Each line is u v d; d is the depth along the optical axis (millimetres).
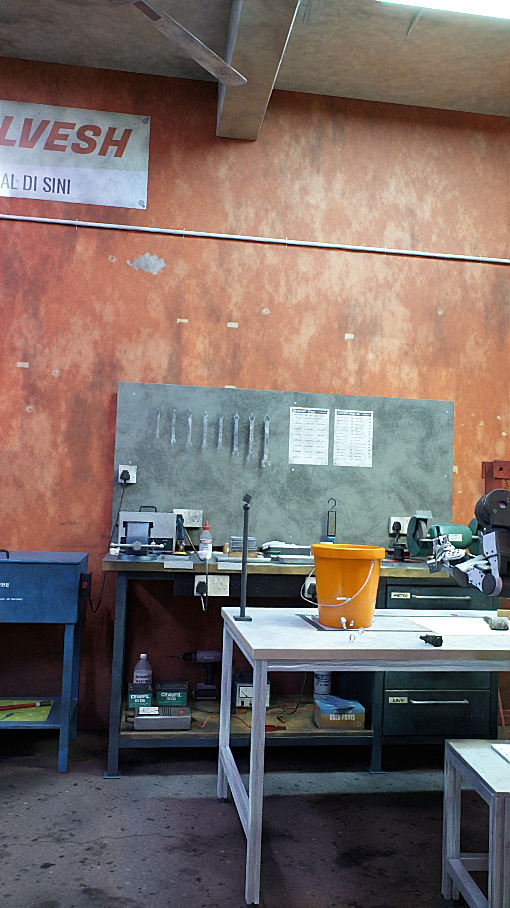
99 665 3690
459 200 4108
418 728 3249
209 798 2879
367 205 4027
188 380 3832
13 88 3778
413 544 3409
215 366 3856
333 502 3867
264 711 2133
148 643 3731
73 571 3129
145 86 3880
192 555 3489
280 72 3829
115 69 3856
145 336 3811
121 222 3824
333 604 2521
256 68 3290
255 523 3800
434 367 4035
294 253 3952
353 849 2498
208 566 3099
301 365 3925
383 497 3909
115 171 3830
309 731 3196
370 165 4042
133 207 3834
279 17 2938
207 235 3868
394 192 4054
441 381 4036
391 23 3408
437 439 3970
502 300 4115
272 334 3910
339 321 3969
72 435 3730
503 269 4125
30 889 2172
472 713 3289
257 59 3223
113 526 3694
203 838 2538
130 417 3735
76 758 3262
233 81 3001
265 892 2203
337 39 3540
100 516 3729
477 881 2314
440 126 4115
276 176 3960
